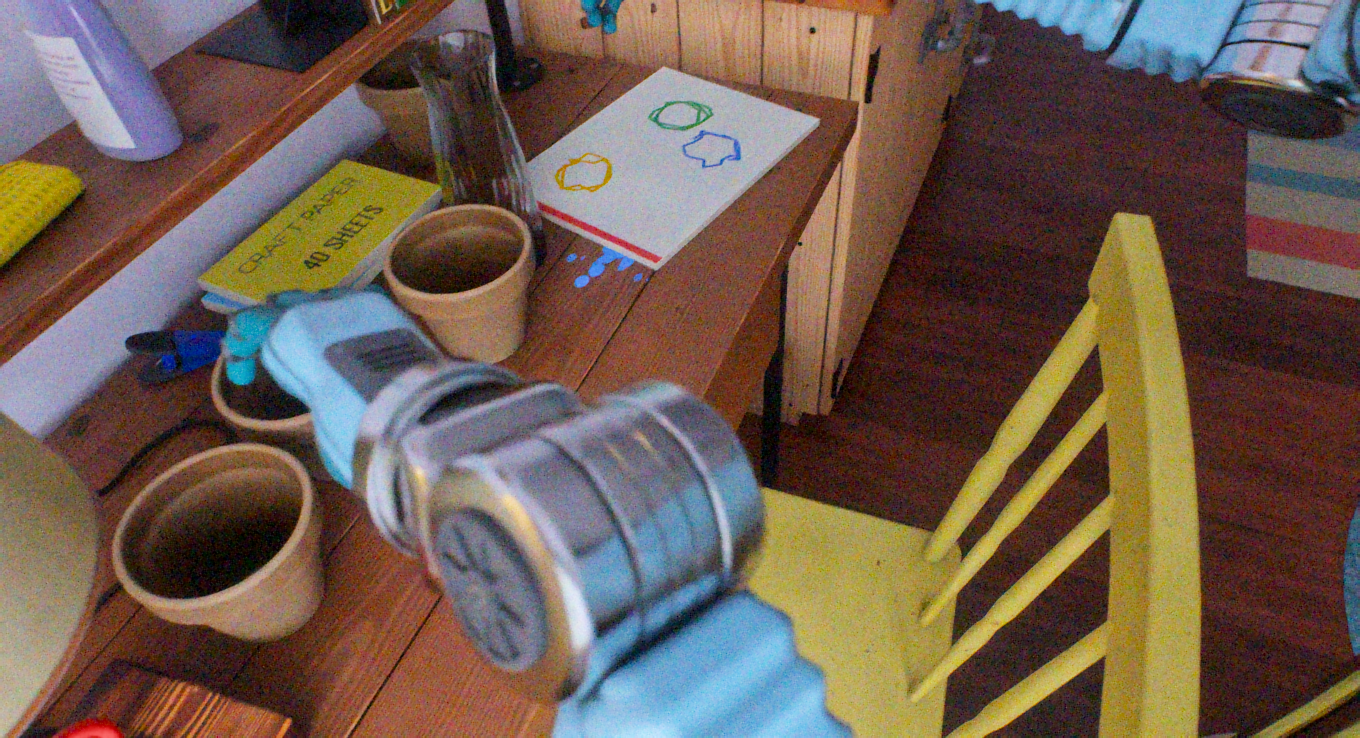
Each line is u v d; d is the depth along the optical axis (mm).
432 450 239
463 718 528
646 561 202
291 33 722
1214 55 565
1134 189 2005
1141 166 2061
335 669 554
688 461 218
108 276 554
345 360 299
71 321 718
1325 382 1600
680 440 222
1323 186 1969
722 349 719
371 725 528
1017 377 1650
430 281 716
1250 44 536
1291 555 1374
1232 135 2122
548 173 887
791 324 1390
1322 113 531
